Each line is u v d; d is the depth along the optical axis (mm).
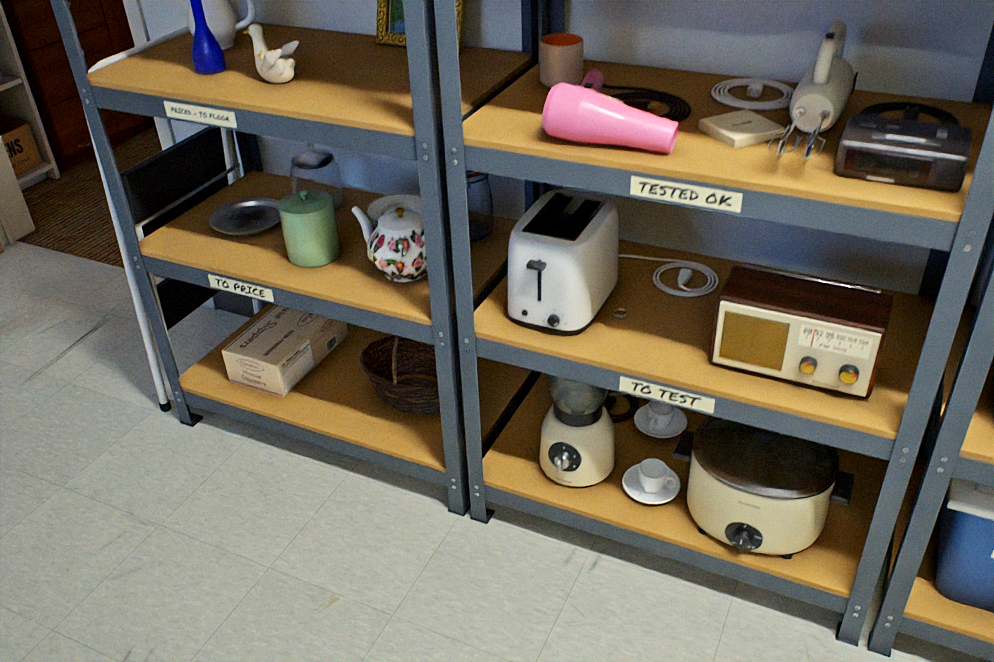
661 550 1781
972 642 1565
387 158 2145
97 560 1922
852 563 1685
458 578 1849
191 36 1988
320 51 1866
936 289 1713
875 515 1505
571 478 1852
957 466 1391
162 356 2167
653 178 1352
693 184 1329
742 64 1667
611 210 1671
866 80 1588
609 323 1687
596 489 1868
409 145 1515
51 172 3566
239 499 2059
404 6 1374
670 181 1342
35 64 3330
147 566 1903
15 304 2797
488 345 1685
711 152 1377
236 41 1945
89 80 1767
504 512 1998
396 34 1862
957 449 1371
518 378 2189
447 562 1885
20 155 3433
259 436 2239
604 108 1364
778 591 1702
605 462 1854
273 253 1953
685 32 1680
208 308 2741
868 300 1457
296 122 1595
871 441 1434
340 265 1901
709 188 1321
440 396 1814
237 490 2084
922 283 1718
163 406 2312
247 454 2185
